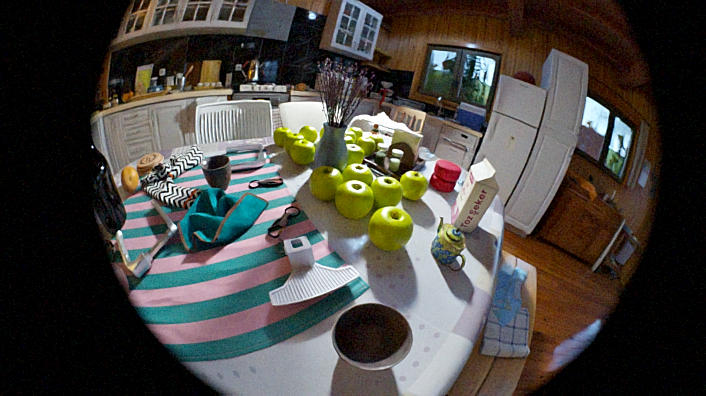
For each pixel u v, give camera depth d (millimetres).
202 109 444
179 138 735
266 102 722
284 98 1465
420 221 352
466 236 316
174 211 140
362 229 298
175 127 677
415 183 398
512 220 1320
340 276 179
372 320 123
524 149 1200
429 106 2479
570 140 821
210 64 1016
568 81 728
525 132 1175
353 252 242
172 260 71
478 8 1302
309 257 195
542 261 849
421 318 141
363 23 1951
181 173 224
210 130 509
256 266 159
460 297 169
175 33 432
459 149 1730
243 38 1190
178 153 259
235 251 162
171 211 135
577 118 729
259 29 1277
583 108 651
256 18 1169
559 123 901
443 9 1624
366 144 620
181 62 707
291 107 932
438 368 60
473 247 282
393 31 2676
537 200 1119
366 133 951
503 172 1379
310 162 505
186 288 57
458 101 2188
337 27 1727
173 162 221
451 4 1523
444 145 1851
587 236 596
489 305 145
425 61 2464
